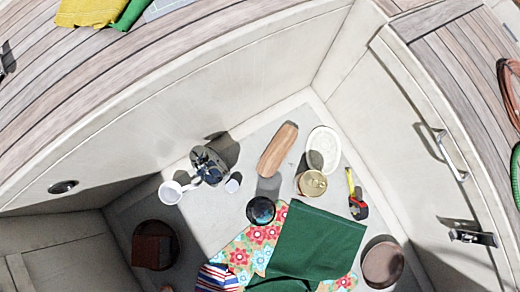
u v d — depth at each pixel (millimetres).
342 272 581
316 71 638
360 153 673
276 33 342
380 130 518
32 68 268
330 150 676
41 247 326
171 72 286
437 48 303
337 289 582
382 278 589
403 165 497
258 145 679
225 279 575
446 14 330
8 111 249
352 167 674
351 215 640
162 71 278
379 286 574
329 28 419
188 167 657
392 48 331
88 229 505
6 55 275
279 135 645
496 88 295
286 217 627
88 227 510
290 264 593
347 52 470
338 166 674
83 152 308
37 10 302
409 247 620
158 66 274
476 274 365
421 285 588
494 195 258
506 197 246
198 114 461
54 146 249
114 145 356
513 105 267
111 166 418
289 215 629
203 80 354
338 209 643
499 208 254
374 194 658
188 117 445
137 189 634
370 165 651
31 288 243
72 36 283
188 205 630
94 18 266
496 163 259
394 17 322
